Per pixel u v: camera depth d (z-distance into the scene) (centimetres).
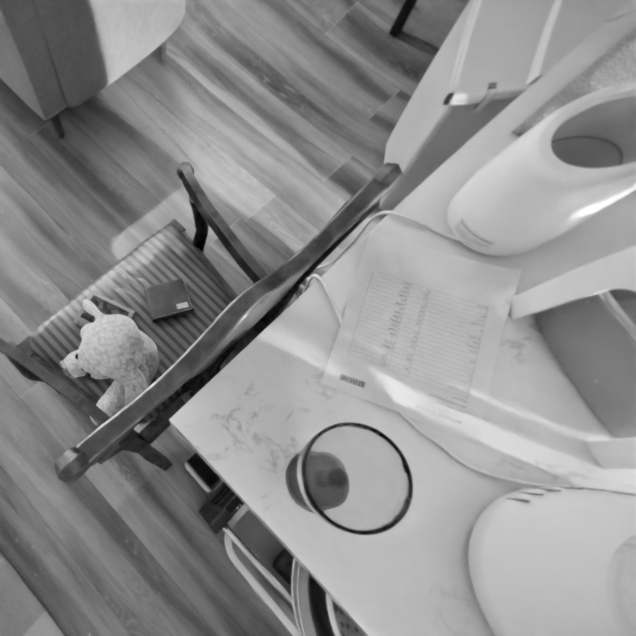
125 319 83.6
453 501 57.2
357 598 53.8
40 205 181.2
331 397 61.5
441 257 68.3
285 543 55.6
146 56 205.8
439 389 61.8
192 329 109.9
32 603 135.0
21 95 175.5
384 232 69.9
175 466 147.9
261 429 60.1
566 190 57.4
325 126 193.0
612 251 67.9
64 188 183.8
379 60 202.7
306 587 62.6
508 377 62.4
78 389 110.3
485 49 133.8
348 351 63.2
